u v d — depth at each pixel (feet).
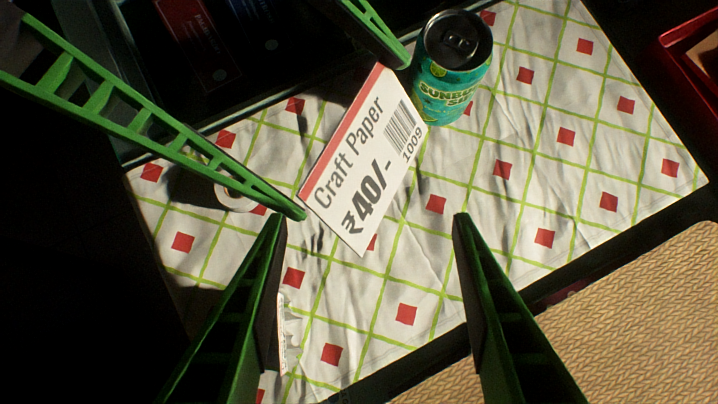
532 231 1.640
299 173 1.664
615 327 1.564
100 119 0.504
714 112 1.873
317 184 0.604
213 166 0.553
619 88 1.783
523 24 1.836
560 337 1.551
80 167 4.622
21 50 0.516
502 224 1.643
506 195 1.668
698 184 1.701
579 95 1.771
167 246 1.579
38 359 3.422
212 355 0.374
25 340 3.763
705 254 1.633
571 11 1.857
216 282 1.565
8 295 4.312
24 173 4.590
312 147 1.688
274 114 1.714
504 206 1.659
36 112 4.744
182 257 1.575
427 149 1.700
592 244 1.636
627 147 1.727
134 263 4.417
